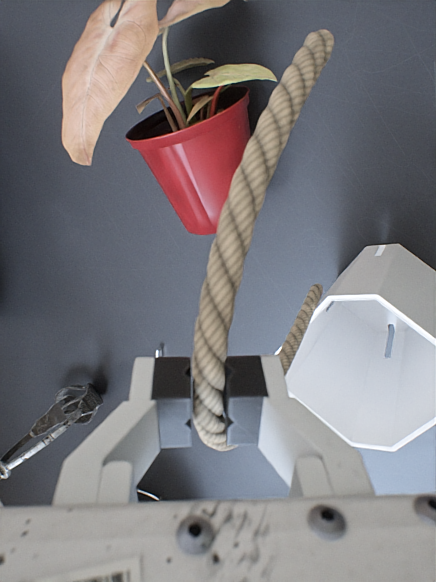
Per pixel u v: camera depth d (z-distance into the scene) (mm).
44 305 616
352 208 382
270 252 433
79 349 620
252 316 471
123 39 290
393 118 343
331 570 64
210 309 102
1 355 713
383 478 478
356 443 302
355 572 64
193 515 70
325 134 369
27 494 863
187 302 503
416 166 349
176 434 110
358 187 374
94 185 496
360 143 360
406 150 347
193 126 308
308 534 68
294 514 71
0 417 793
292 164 390
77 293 577
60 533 68
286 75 114
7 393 750
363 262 337
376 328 413
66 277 575
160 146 321
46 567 64
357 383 349
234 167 342
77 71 312
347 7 328
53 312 614
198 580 63
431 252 368
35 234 569
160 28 365
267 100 379
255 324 474
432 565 65
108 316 569
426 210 358
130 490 83
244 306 471
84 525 69
